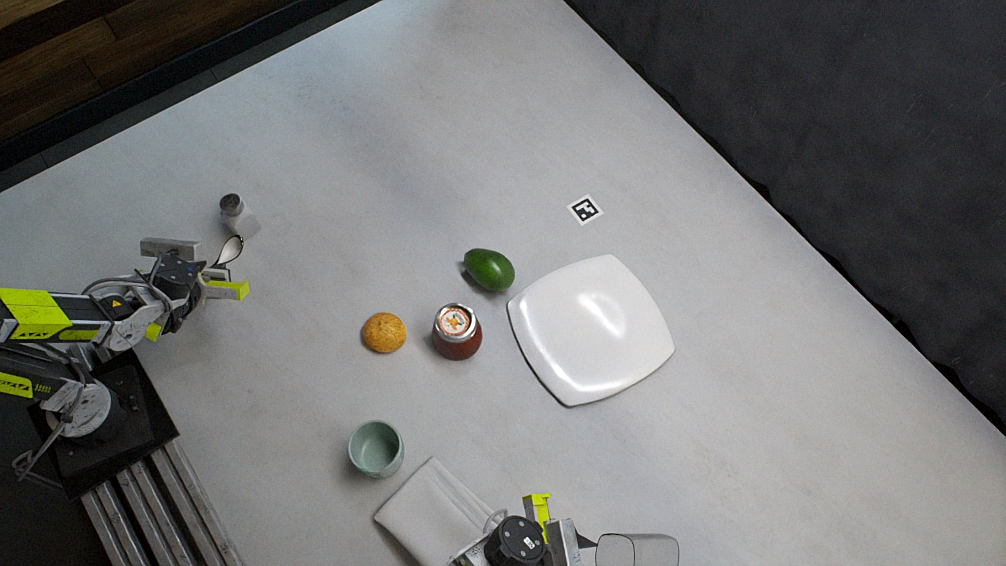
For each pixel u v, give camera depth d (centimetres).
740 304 144.8
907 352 140.5
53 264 149.2
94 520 124.7
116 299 115.8
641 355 138.6
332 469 132.0
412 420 135.6
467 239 151.1
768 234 151.1
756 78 139.7
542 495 106.9
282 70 169.5
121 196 155.8
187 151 160.4
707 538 126.8
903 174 123.2
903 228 128.6
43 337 102.8
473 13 176.3
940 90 108.5
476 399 137.1
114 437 128.2
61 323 103.8
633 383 137.0
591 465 132.0
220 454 133.2
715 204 154.1
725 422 135.1
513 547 92.2
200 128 162.9
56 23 232.7
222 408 136.7
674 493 129.9
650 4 154.8
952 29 101.6
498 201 154.7
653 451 133.0
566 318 142.3
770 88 136.9
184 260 121.0
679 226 152.0
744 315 143.8
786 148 144.3
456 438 134.2
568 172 157.6
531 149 160.1
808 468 131.6
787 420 135.2
